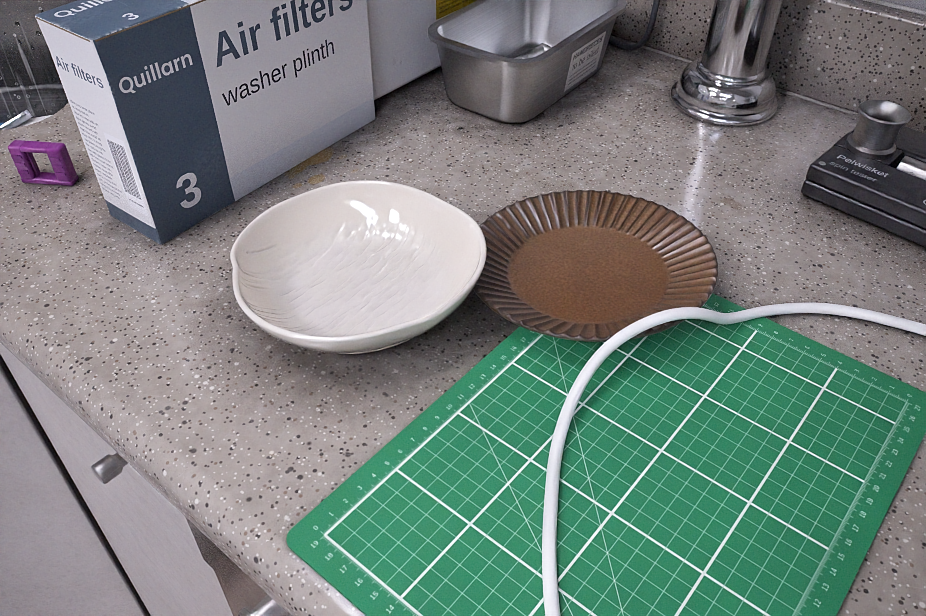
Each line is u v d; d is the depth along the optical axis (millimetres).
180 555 616
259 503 389
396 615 343
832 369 455
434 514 381
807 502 388
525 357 461
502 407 432
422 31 695
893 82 655
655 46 781
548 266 511
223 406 435
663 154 638
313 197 524
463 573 358
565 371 453
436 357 465
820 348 468
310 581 359
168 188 528
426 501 387
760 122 674
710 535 373
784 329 480
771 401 437
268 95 566
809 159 633
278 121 585
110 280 515
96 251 538
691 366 456
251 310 436
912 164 567
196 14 489
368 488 392
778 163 628
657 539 372
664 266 503
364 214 533
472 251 484
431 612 344
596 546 369
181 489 402
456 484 394
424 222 520
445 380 451
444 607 346
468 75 656
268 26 540
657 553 366
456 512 382
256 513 384
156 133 502
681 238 510
